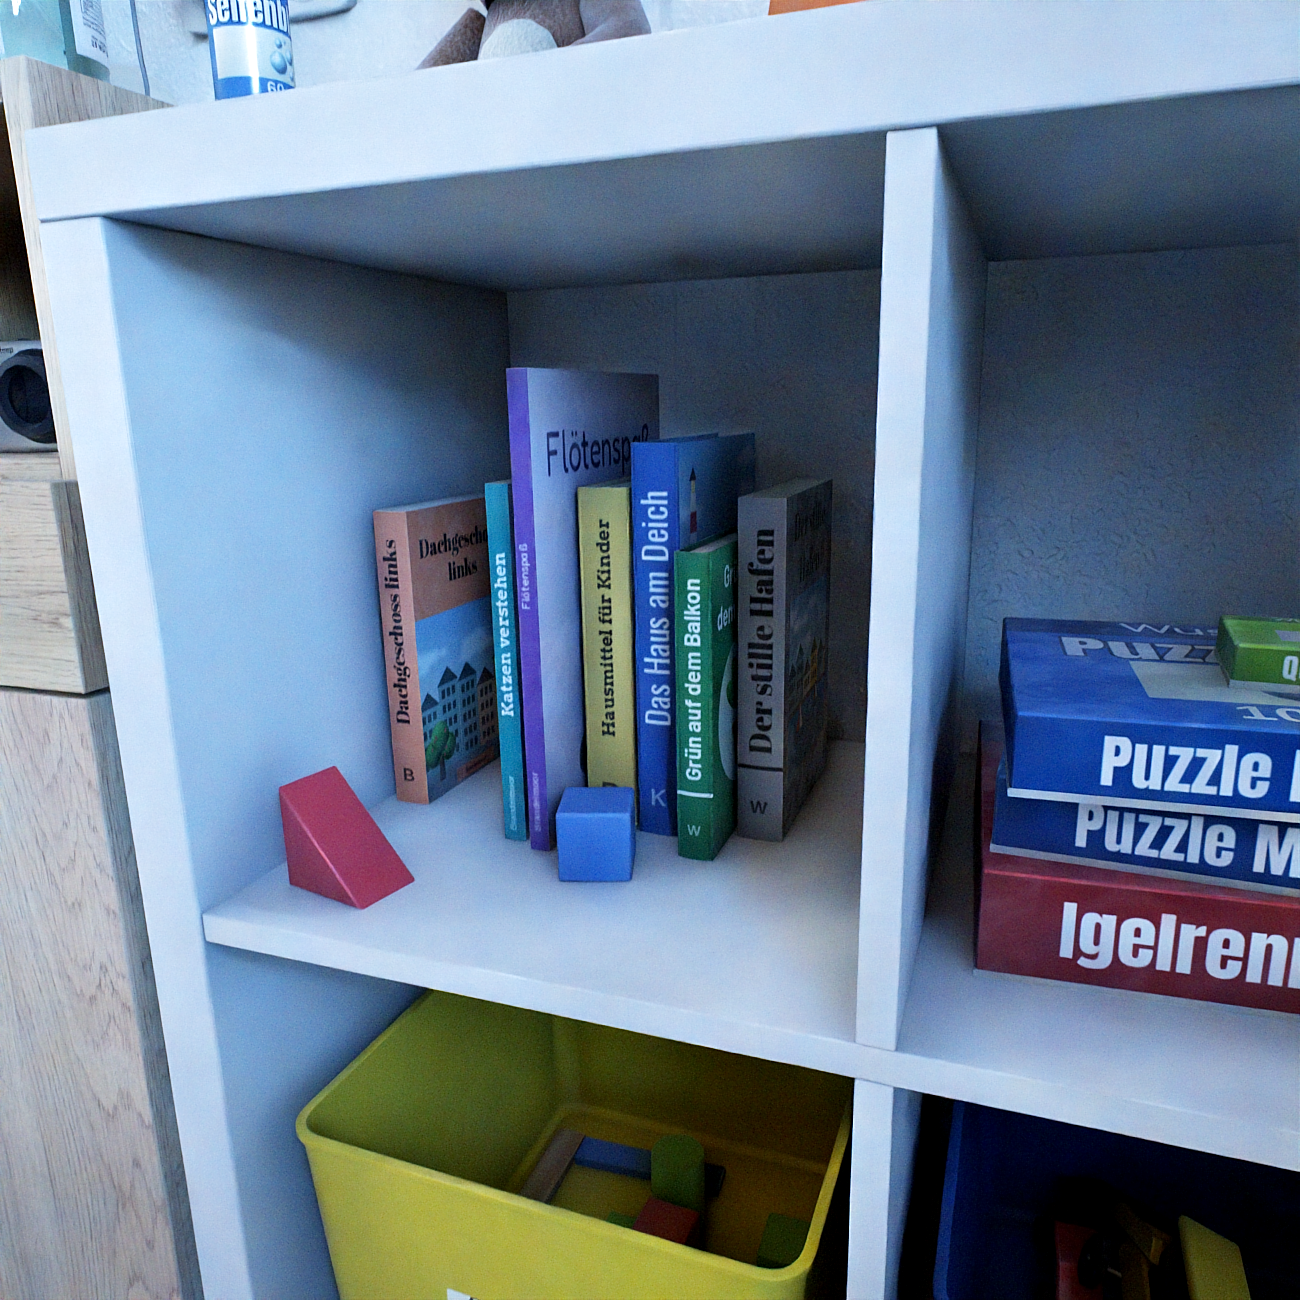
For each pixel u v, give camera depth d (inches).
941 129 12.72
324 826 21.15
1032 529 27.44
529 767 22.59
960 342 18.49
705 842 22.24
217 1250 22.72
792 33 12.77
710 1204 30.46
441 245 21.22
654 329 29.81
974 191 16.67
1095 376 26.04
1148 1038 15.91
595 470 24.09
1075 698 16.85
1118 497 26.52
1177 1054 15.52
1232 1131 14.15
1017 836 17.64
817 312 28.08
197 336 19.36
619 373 25.15
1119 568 26.91
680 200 16.93
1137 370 25.68
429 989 27.49
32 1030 23.35
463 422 28.60
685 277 27.65
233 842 21.18
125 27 33.70
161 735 19.56
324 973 24.35
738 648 22.45
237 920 20.16
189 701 19.79
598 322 30.36
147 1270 23.97
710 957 18.47
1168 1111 14.41
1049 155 14.24
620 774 24.02
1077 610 27.52
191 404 19.34
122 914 21.42
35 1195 24.88
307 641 22.95
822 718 27.01
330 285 22.87
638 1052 33.55
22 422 22.06
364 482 24.53
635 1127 33.75
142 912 21.92
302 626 22.76
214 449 19.96
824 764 27.77
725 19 27.14
